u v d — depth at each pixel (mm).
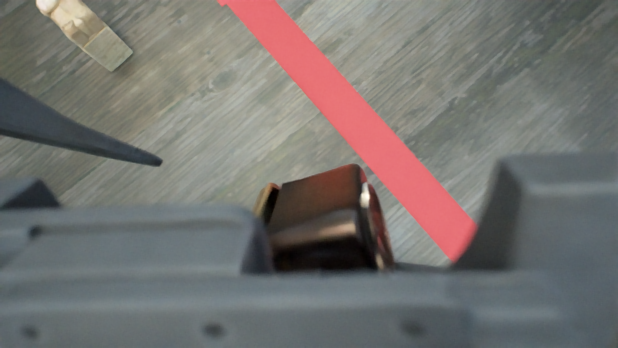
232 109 324
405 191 311
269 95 325
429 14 333
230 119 323
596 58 324
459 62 326
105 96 329
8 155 323
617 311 60
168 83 329
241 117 323
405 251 304
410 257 303
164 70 331
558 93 320
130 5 341
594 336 63
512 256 56
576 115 317
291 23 335
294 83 327
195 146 320
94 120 326
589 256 54
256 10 337
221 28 336
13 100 95
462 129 317
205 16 338
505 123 317
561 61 324
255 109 324
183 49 333
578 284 57
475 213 307
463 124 318
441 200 309
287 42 332
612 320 61
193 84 328
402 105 321
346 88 325
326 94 324
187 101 326
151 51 334
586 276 56
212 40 334
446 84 323
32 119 99
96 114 326
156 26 337
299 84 326
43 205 65
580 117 316
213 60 331
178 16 338
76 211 52
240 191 314
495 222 61
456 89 322
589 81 321
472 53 327
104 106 327
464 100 321
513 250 56
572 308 60
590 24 328
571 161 54
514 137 315
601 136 314
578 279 57
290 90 326
